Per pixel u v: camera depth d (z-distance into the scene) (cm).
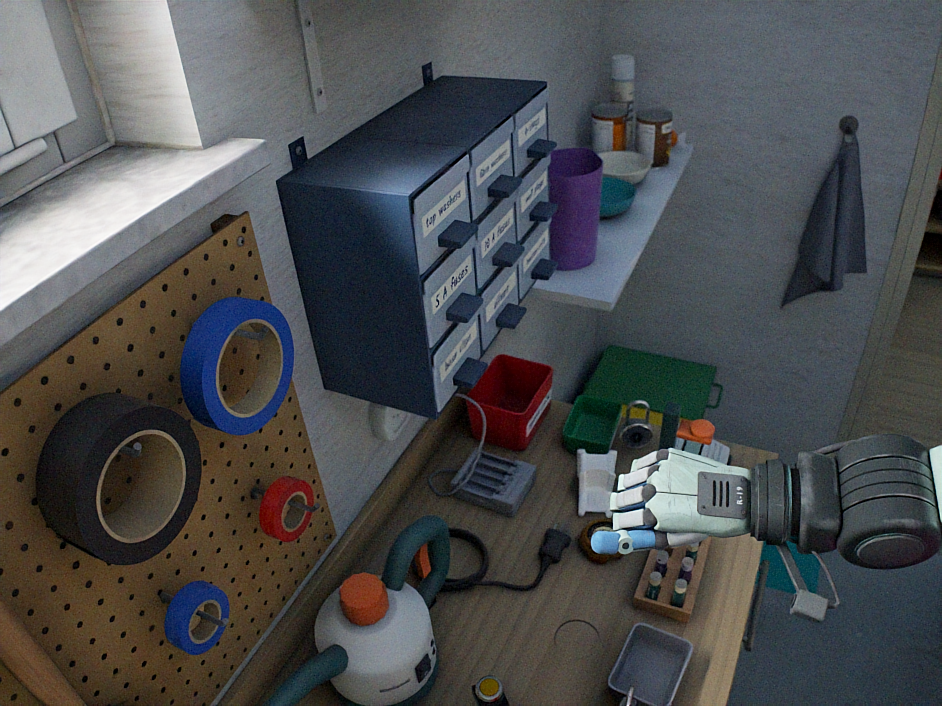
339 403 87.3
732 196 161.2
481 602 89.3
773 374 182.5
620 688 77.4
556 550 92.6
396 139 74.1
